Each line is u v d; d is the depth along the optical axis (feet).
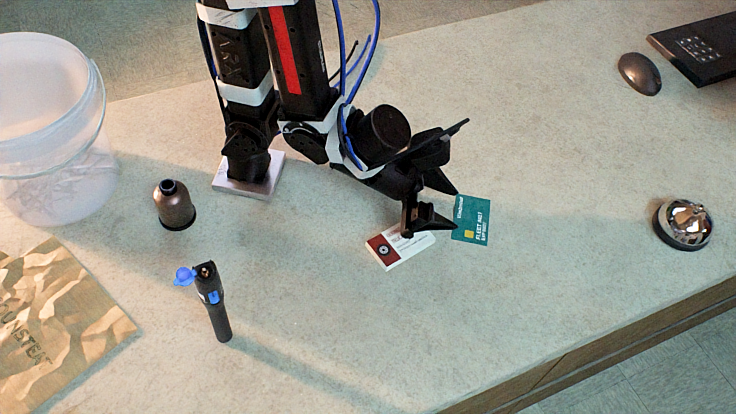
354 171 2.449
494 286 2.639
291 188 2.873
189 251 2.625
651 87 3.430
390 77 3.396
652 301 2.656
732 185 3.107
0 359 2.273
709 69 3.554
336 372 2.353
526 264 2.720
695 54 3.629
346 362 2.380
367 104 3.253
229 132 2.533
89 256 2.572
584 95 3.433
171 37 8.448
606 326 2.565
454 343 2.464
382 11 9.182
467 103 3.318
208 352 2.361
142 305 2.457
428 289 2.605
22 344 2.315
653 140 3.259
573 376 5.005
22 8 8.572
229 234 2.693
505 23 3.779
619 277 2.717
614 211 2.943
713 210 2.996
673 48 3.670
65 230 2.639
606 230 2.870
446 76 3.438
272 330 2.436
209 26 2.100
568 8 3.928
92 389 2.241
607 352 4.724
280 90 2.249
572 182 3.034
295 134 2.366
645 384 5.925
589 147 3.190
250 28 2.107
